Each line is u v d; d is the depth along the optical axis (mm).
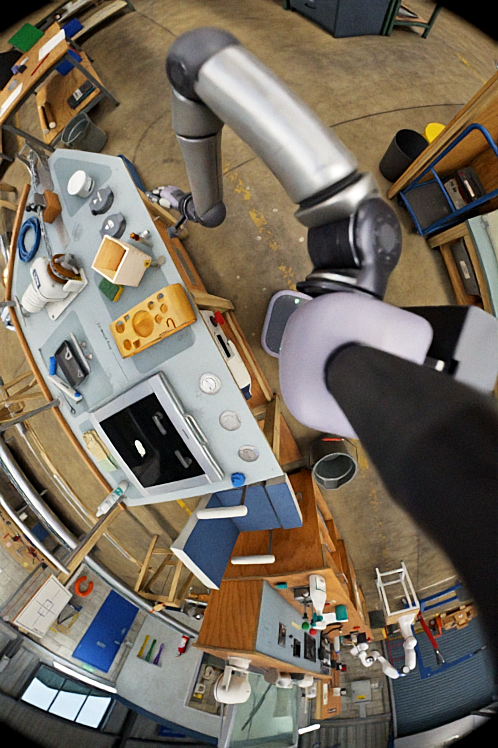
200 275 1409
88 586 2859
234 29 594
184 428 774
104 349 796
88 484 2421
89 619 2401
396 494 71
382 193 1023
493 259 677
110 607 2921
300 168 155
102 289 688
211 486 901
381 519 1755
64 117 890
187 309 627
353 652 1190
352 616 988
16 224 670
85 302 751
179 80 106
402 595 2206
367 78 678
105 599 2958
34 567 2206
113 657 2135
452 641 1951
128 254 549
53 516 1247
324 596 733
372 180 150
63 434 2214
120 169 567
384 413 89
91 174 583
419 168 652
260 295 1384
